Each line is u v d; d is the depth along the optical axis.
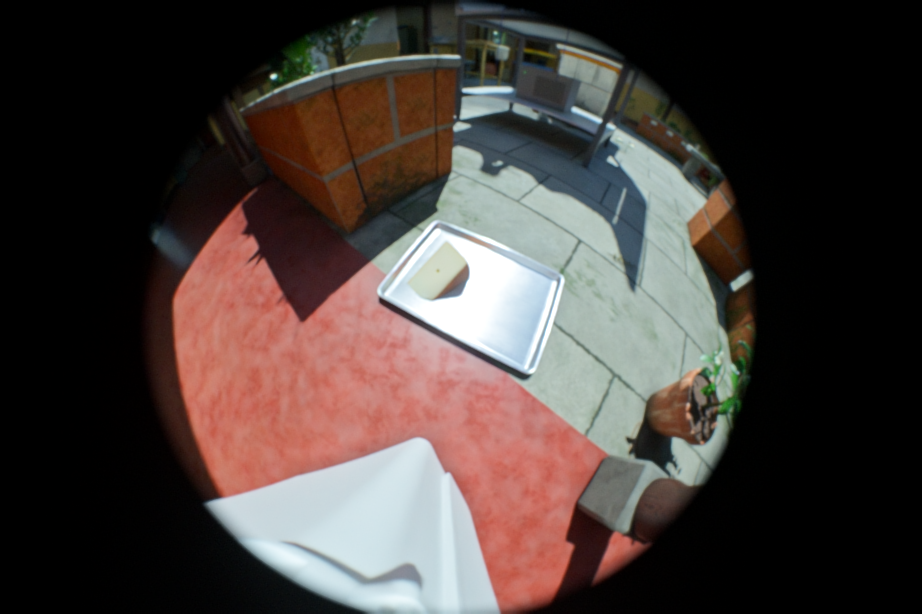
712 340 0.499
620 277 0.614
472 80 2.904
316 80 0.245
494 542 0.300
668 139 1.834
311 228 0.694
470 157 0.933
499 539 0.303
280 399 0.428
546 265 0.620
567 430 0.412
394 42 2.469
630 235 0.726
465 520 0.228
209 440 0.340
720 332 0.514
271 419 0.402
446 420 0.430
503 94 1.095
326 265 0.611
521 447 0.401
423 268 0.558
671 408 0.313
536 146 1.075
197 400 0.386
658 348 0.495
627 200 0.870
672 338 0.509
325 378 0.461
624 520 0.192
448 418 0.432
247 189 0.926
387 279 0.559
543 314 0.543
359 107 0.376
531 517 0.324
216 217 0.821
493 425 0.425
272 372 0.457
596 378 0.465
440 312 0.542
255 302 0.551
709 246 0.649
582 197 0.821
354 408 0.434
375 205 0.669
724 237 0.536
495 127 1.210
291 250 0.646
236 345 0.482
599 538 0.271
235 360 0.461
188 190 1.281
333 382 0.458
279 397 0.430
